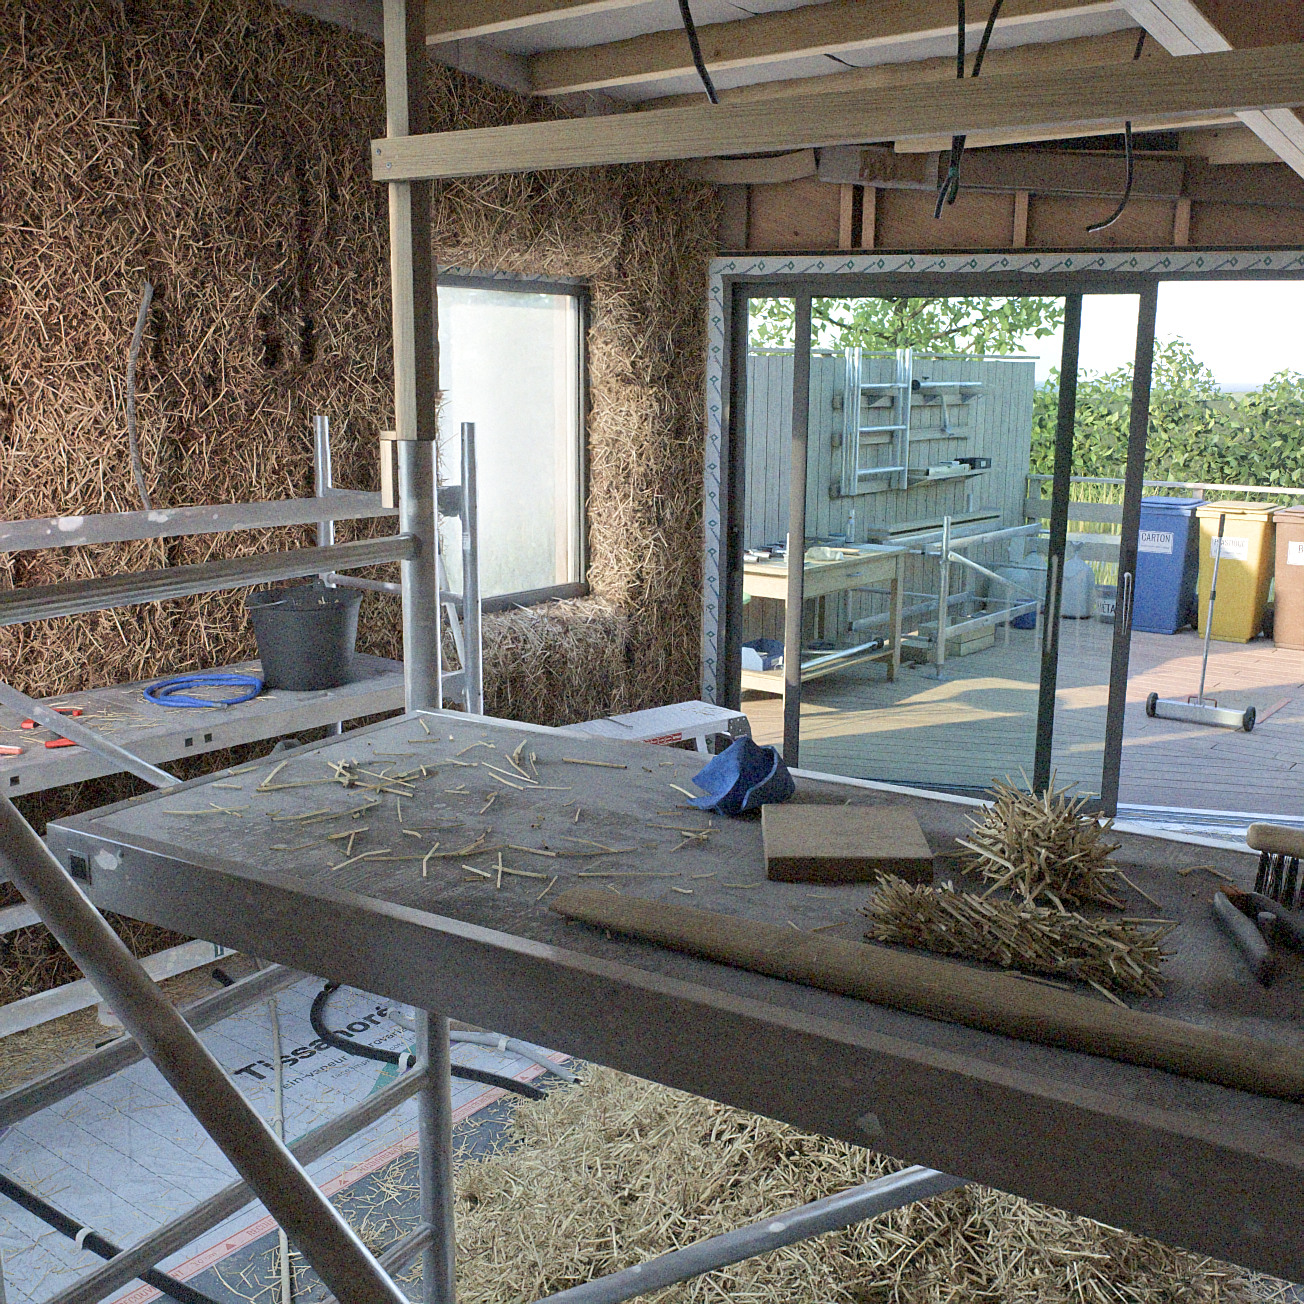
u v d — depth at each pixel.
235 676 3.778
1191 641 9.557
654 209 5.515
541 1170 2.996
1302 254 5.141
